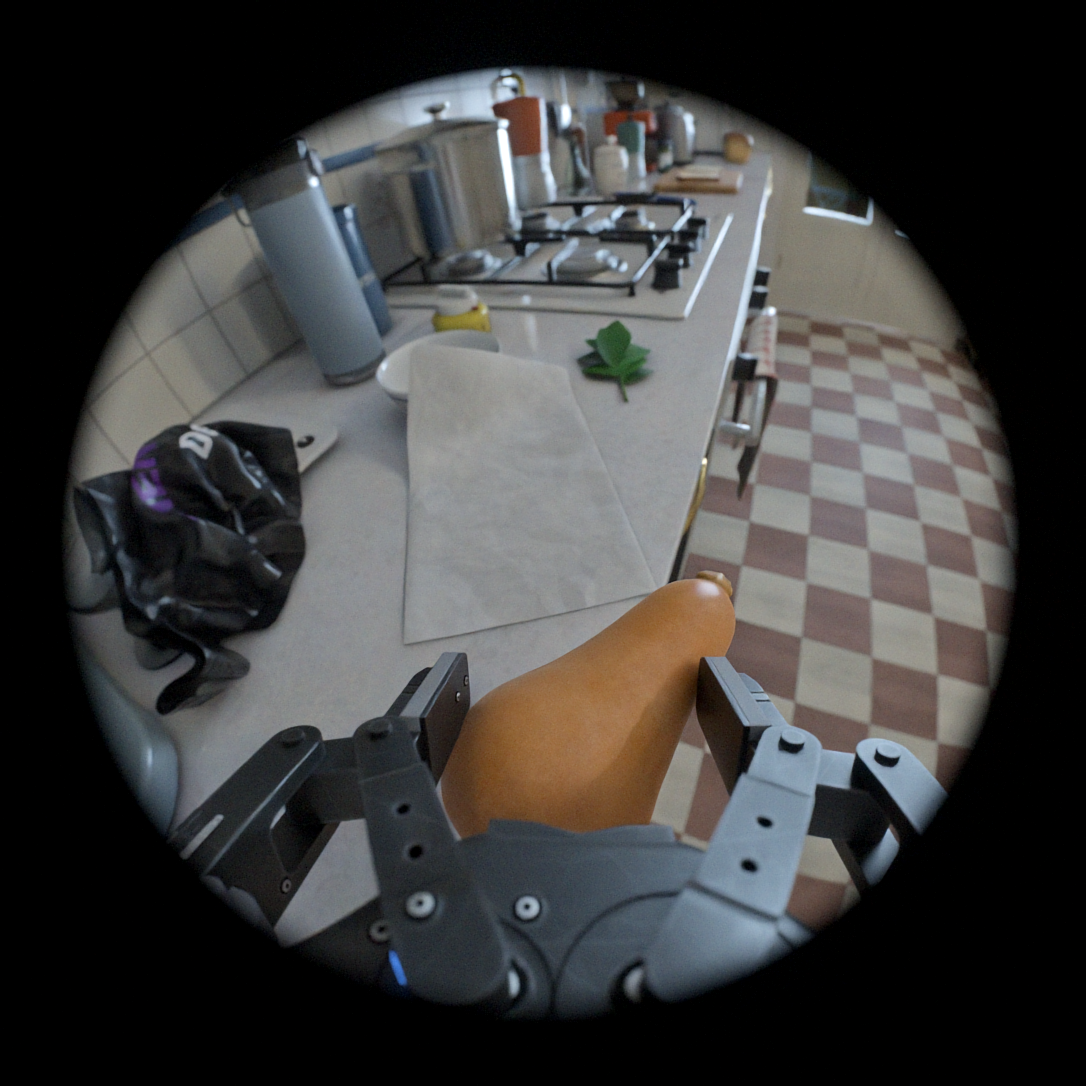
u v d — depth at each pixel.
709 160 1.415
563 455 0.342
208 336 0.477
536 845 0.062
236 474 0.275
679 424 0.352
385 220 0.671
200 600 0.248
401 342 0.533
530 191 0.741
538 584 0.265
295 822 0.083
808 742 0.080
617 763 0.108
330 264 0.377
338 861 0.179
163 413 0.454
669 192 0.982
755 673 1.090
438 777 0.104
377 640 0.255
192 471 0.249
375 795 0.065
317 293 0.386
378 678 0.239
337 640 0.258
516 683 0.132
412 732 0.097
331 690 0.236
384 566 0.292
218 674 0.220
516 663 0.235
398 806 0.063
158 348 0.424
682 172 1.021
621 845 0.061
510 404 0.377
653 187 0.992
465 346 0.417
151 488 0.235
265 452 0.331
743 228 0.718
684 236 0.604
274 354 0.571
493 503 0.317
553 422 0.373
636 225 0.738
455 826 0.113
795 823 0.056
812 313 2.364
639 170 1.141
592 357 0.429
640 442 0.343
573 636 0.241
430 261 0.595
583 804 0.101
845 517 1.372
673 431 0.347
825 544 1.315
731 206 0.845
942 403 1.710
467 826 0.106
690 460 0.322
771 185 1.893
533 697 0.121
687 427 0.348
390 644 0.252
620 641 0.132
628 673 0.123
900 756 0.072
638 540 0.279
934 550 1.239
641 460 0.329
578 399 0.394
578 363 0.437
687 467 0.317
